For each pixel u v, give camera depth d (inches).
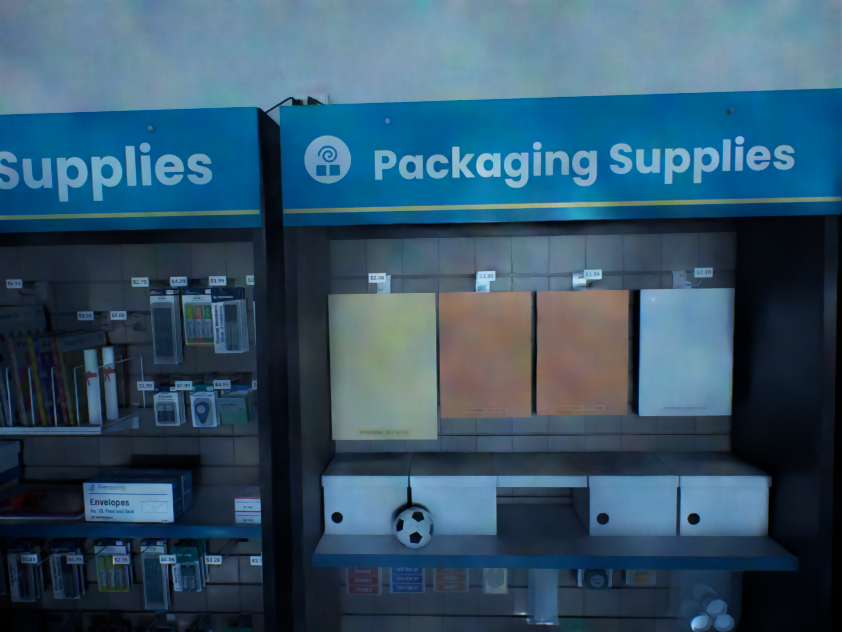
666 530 58.67
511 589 68.60
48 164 51.53
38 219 51.96
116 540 68.03
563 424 66.77
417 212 50.31
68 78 67.20
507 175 49.70
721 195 48.99
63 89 67.33
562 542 57.64
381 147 50.02
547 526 61.46
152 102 66.95
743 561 53.75
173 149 50.89
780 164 48.56
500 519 63.46
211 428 68.81
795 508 54.01
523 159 49.53
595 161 49.26
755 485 57.69
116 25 66.46
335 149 50.22
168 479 58.90
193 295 65.33
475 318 63.46
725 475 57.94
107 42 66.66
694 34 63.55
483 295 63.33
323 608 60.58
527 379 63.83
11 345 59.30
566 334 64.09
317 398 59.05
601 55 64.18
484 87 65.05
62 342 59.70
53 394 59.38
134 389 68.89
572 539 58.27
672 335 63.05
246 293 67.21
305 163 50.44
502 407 64.16
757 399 60.41
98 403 60.71
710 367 63.12
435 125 49.66
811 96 48.02
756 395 60.60
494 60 64.77
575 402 64.69
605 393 64.41
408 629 69.60
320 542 58.52
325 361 63.13
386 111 49.76
